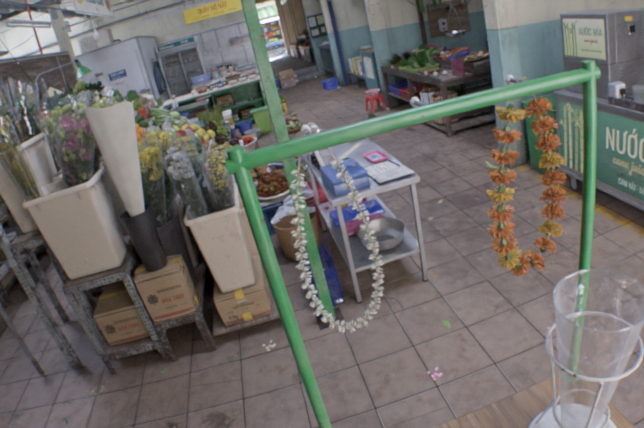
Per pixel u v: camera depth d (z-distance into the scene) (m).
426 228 3.194
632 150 2.356
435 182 3.913
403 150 4.906
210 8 9.163
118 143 1.816
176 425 1.934
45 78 6.293
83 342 2.719
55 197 1.957
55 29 7.297
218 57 11.712
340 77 9.891
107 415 2.053
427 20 6.609
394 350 2.136
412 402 1.810
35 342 2.812
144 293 2.213
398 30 6.578
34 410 2.142
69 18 9.563
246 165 0.531
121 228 2.567
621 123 2.389
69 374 2.418
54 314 3.145
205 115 5.636
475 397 1.746
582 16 2.519
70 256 2.112
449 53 5.511
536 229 2.826
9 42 10.237
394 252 2.543
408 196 3.768
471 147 4.531
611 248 2.414
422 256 2.533
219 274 2.366
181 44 10.733
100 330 2.448
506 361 1.882
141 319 2.345
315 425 1.806
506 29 3.357
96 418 2.040
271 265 0.585
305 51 14.719
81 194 1.998
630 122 2.311
